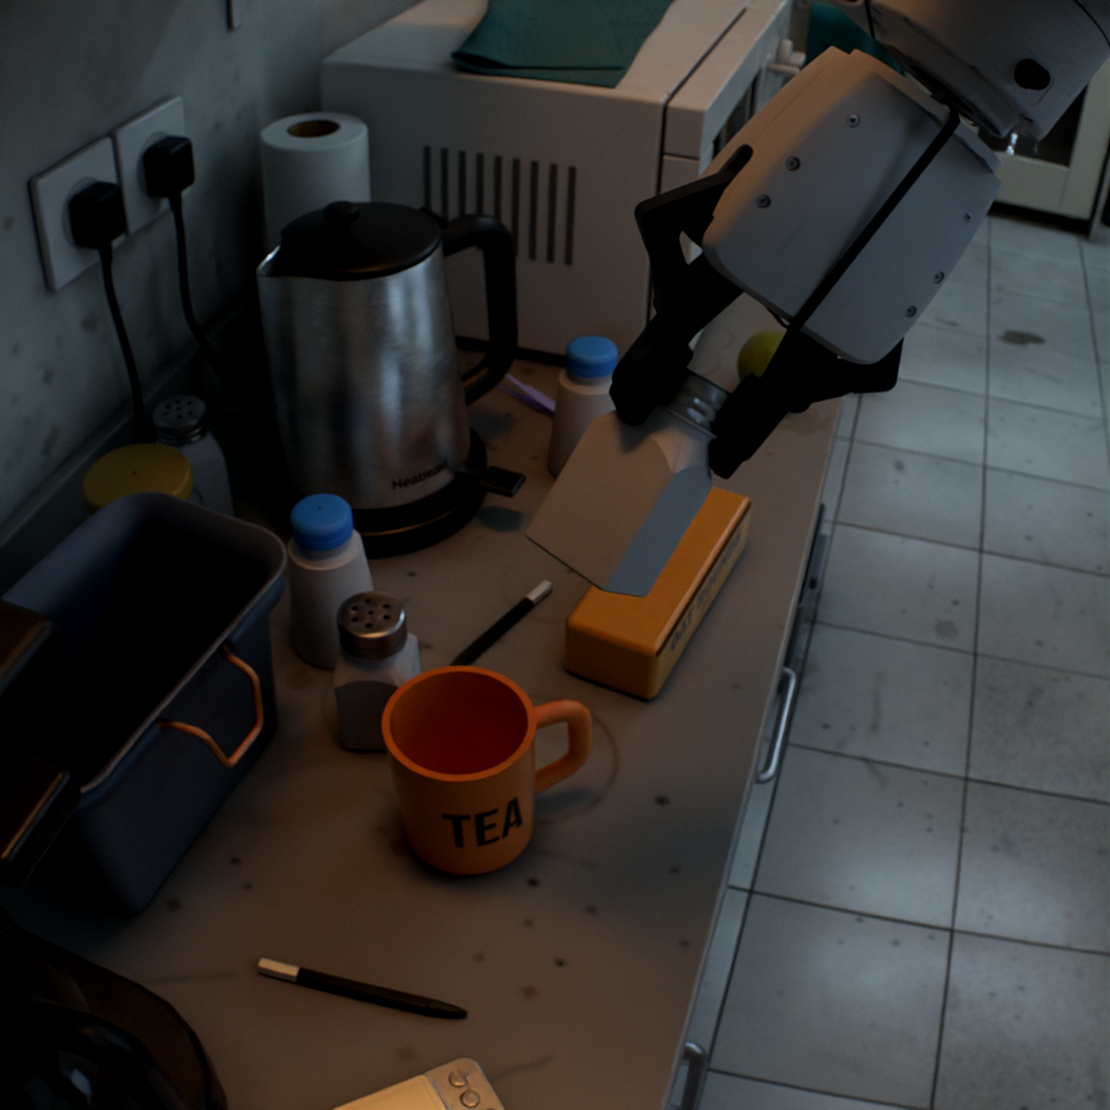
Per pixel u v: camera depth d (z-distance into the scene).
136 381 0.801
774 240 0.443
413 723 0.620
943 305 3.173
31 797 0.301
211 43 0.851
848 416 2.677
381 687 0.646
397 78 0.918
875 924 1.599
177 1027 0.472
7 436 0.711
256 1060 0.504
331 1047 0.517
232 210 0.949
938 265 0.468
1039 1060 1.420
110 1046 0.341
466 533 0.853
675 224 0.447
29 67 0.648
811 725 1.911
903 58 0.449
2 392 0.697
